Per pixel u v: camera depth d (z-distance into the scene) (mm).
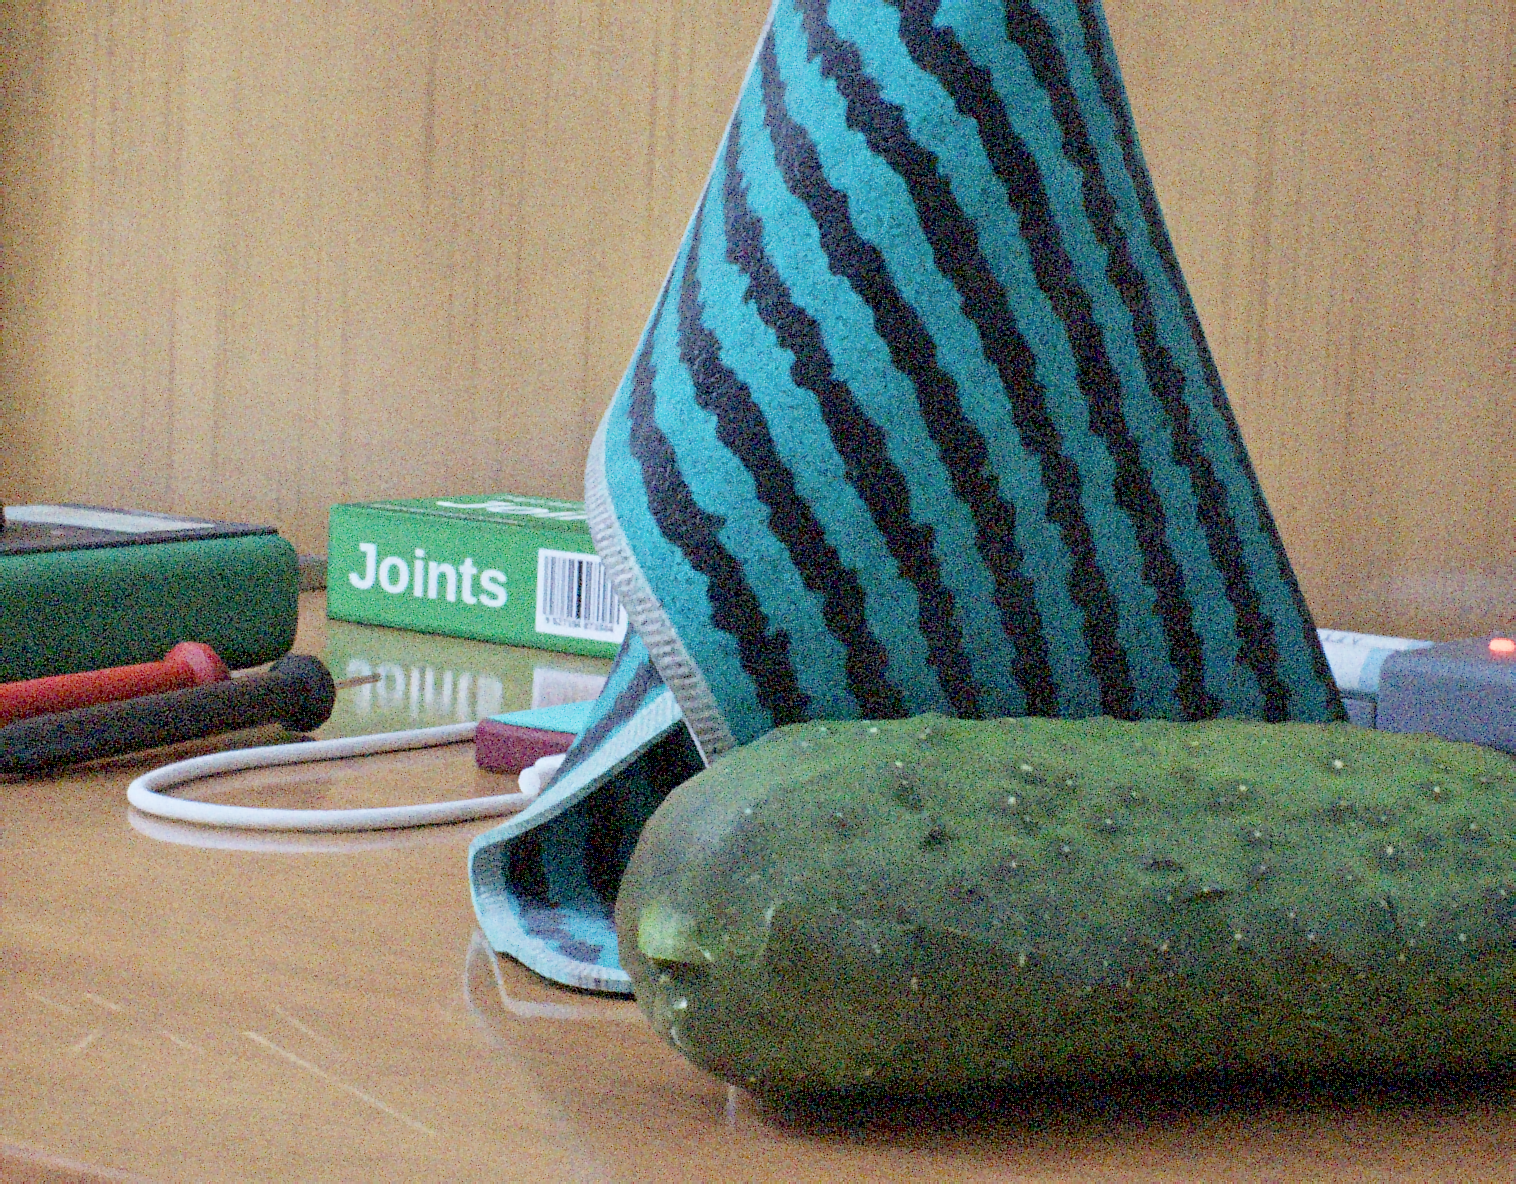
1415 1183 479
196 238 1107
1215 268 932
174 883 632
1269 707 579
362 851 667
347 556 973
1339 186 913
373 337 1074
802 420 520
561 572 933
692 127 1012
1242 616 568
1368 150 909
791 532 519
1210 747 511
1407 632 911
